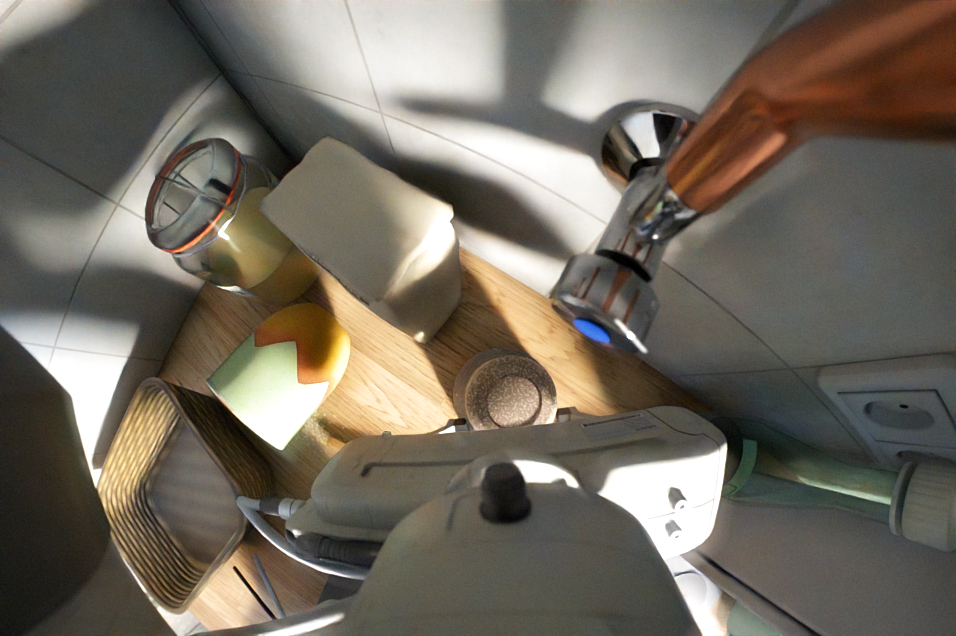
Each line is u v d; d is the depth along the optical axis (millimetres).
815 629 66
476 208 218
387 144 199
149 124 159
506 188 175
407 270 146
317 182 146
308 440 282
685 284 148
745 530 163
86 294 172
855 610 53
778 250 87
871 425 87
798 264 83
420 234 139
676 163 56
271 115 243
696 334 181
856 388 85
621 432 138
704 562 182
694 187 54
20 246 99
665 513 94
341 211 142
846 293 71
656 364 270
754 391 183
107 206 161
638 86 75
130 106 135
